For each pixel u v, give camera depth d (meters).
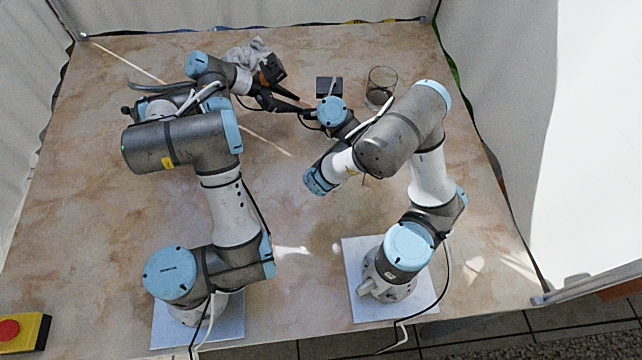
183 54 1.172
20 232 0.852
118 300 0.784
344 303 0.798
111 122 1.024
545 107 0.804
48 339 0.741
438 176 0.642
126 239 0.853
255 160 0.978
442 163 0.633
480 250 0.872
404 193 0.943
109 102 1.061
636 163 0.593
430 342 1.530
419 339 1.535
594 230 0.692
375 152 0.516
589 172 0.681
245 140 1.010
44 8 1.058
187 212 0.894
